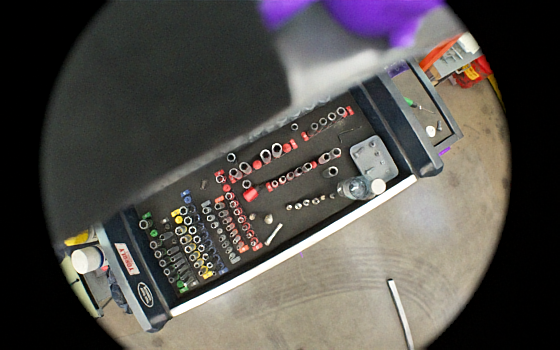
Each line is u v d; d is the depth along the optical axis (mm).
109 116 70
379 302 1499
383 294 1507
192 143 89
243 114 92
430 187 1621
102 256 493
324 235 572
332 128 683
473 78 1569
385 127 619
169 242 632
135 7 61
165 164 89
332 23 123
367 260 1545
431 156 518
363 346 1448
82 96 64
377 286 1517
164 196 652
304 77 126
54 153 67
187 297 594
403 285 1515
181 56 73
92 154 73
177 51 72
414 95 681
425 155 529
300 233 637
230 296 1508
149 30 66
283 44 121
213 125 88
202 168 664
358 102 685
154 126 78
